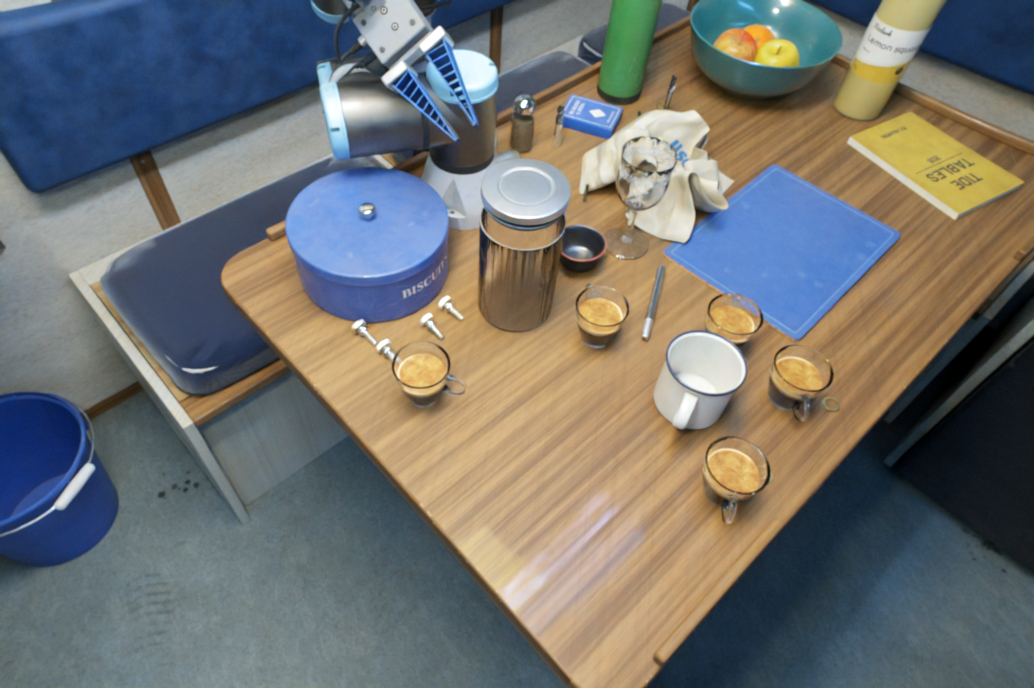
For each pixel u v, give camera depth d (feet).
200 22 3.827
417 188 2.917
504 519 2.341
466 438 2.523
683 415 2.383
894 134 3.748
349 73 2.919
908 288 3.109
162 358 3.786
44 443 4.688
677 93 3.961
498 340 2.810
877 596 4.731
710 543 2.332
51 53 3.443
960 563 4.909
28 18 3.331
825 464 2.541
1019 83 4.919
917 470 4.995
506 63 5.995
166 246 4.243
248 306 2.848
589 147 3.622
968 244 3.305
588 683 2.051
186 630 4.366
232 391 3.903
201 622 4.399
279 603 4.490
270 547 4.707
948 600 4.745
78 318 4.626
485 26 5.557
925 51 5.220
